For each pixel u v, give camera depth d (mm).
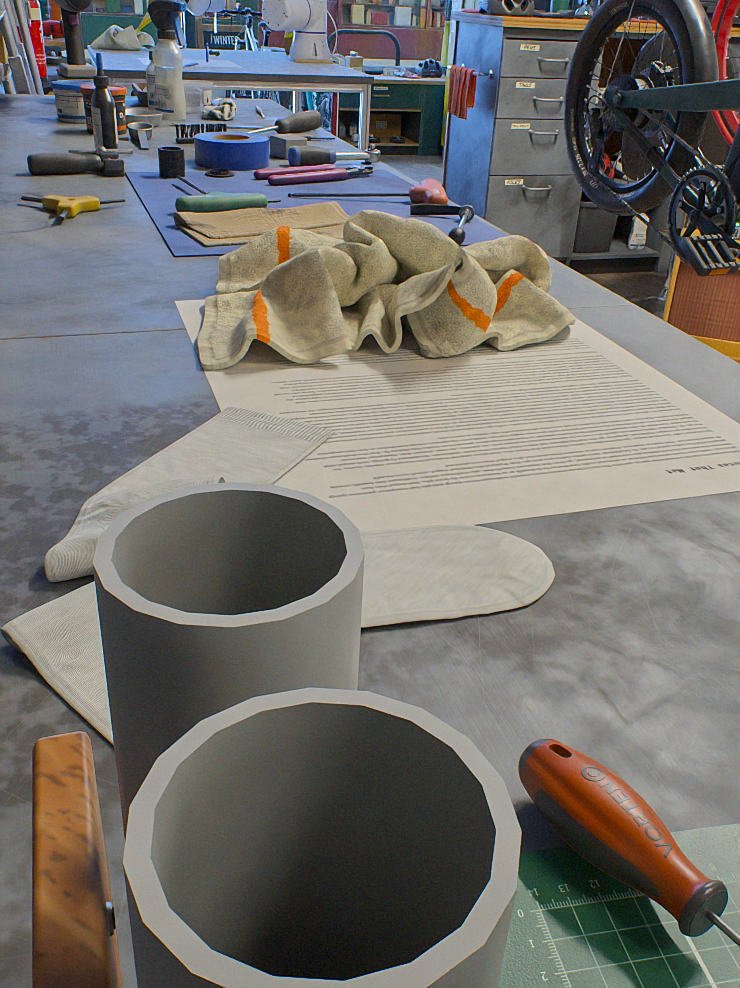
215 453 528
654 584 437
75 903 149
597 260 4387
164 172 1234
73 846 158
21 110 1753
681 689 371
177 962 78
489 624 402
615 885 284
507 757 333
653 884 264
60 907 148
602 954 263
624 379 669
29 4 2768
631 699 364
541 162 4014
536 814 310
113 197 1121
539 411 610
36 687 353
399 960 123
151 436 549
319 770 111
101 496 468
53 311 739
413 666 375
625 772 329
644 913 275
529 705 358
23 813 300
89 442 538
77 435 545
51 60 3897
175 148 1245
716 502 512
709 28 1986
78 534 431
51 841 159
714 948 266
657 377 676
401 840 113
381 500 494
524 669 377
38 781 171
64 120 1642
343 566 131
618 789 284
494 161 3945
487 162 3974
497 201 4036
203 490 148
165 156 1223
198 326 724
